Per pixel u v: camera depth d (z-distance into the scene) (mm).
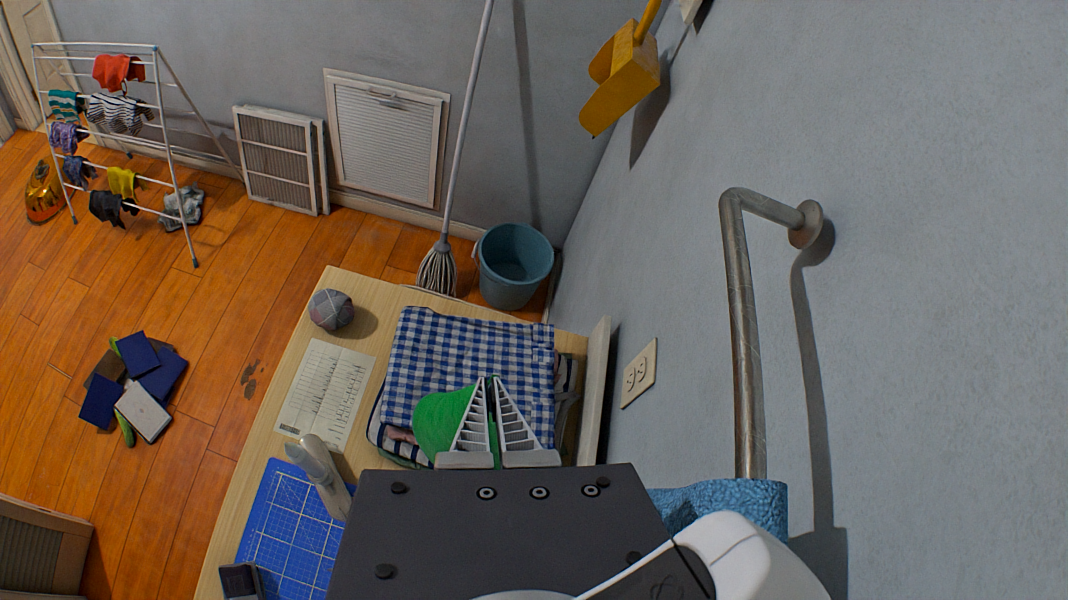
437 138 1596
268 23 1261
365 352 754
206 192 1864
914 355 204
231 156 1839
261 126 1615
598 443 741
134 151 1856
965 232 181
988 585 110
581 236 1557
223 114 1625
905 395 203
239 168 1890
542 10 1162
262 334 1595
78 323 1361
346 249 1889
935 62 208
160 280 1579
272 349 1576
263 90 1508
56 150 1740
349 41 1313
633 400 639
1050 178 125
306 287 1748
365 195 1943
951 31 191
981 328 161
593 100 883
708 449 402
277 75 1446
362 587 117
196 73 1446
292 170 1766
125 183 1376
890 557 173
